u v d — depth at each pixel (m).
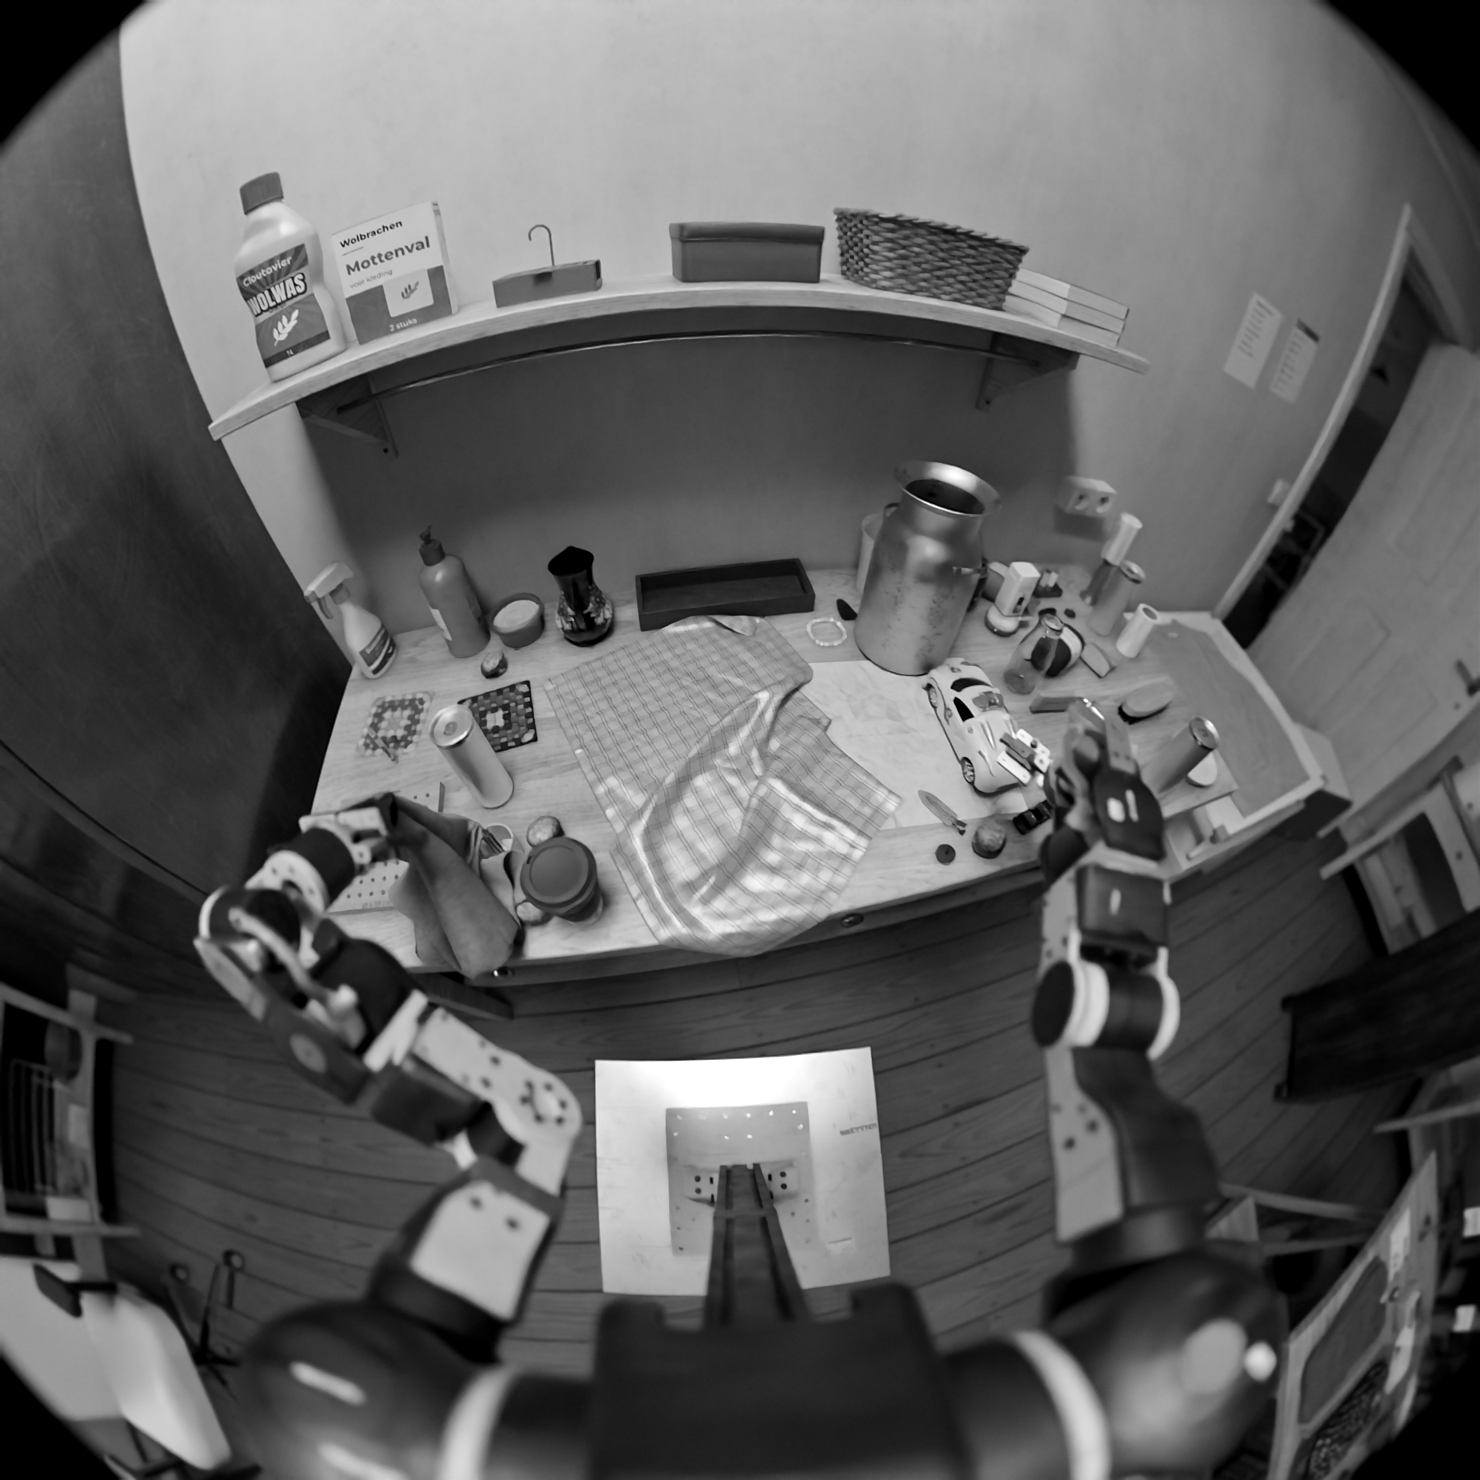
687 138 0.353
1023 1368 0.080
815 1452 0.054
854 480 0.838
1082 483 0.849
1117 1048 0.231
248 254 0.233
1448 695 0.724
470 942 0.479
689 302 0.400
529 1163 0.230
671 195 0.418
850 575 0.968
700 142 0.360
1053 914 0.311
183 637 0.452
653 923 0.595
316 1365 0.057
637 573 0.927
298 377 0.356
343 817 0.345
